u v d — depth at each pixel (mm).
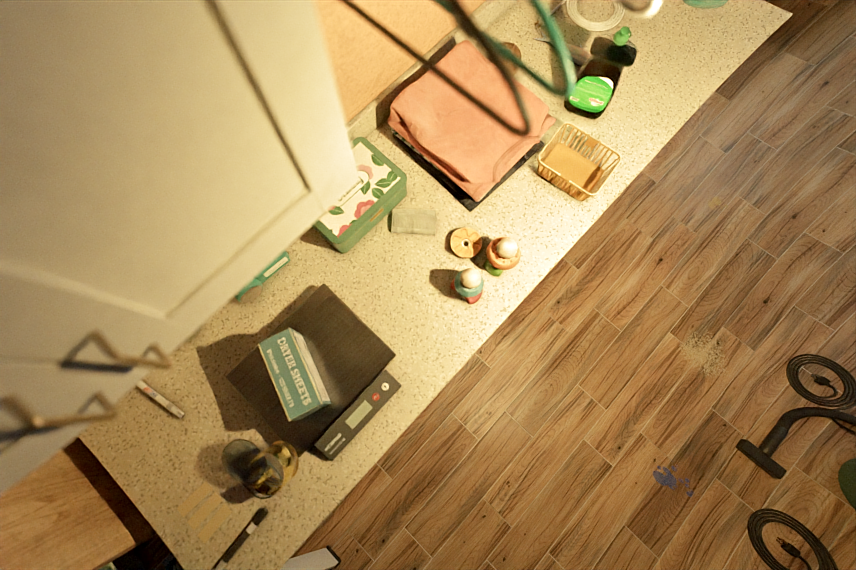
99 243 370
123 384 535
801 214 2154
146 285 452
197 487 997
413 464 1856
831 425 1910
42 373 421
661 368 1962
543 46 1314
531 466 1855
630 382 1946
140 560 1063
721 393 1935
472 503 1817
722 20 1333
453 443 1877
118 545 974
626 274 2075
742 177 2207
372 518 1802
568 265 2086
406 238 1155
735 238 2123
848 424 1913
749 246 2112
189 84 330
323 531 1789
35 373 415
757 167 2221
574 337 1997
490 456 1864
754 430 1897
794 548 1773
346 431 1006
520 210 1176
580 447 1875
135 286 441
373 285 1121
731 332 2005
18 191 298
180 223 426
